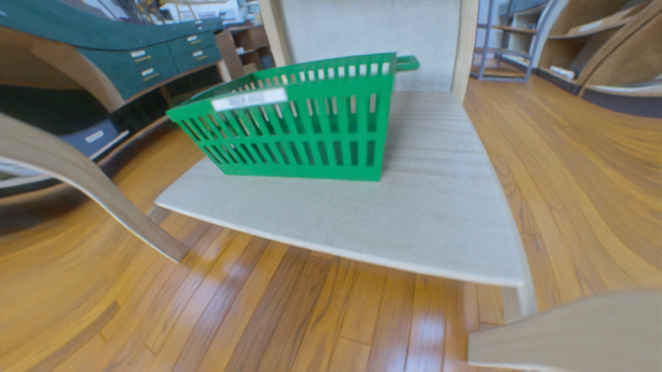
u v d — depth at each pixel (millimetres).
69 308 346
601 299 80
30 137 180
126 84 767
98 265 443
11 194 1038
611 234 310
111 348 271
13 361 290
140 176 887
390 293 330
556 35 1171
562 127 690
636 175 423
